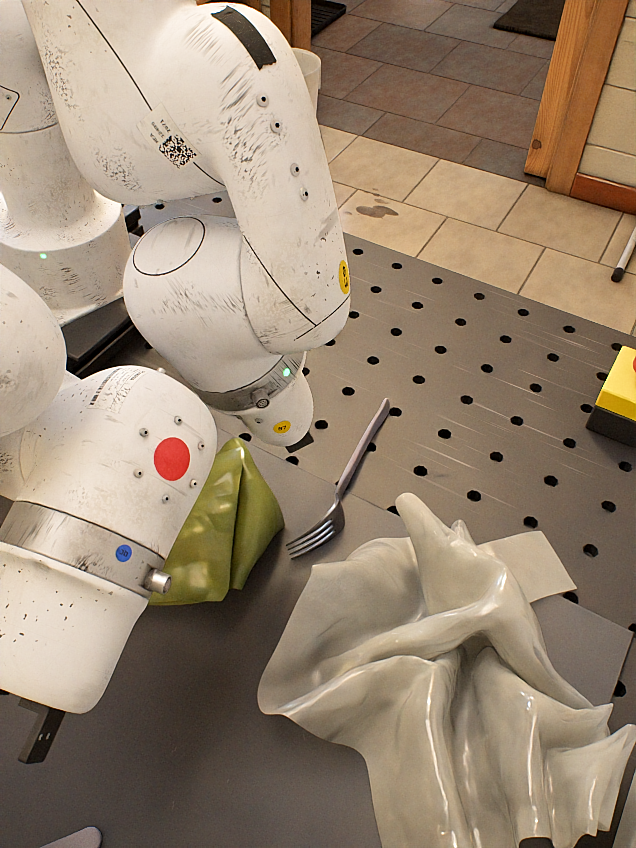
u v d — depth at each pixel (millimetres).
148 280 374
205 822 454
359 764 478
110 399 334
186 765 476
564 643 535
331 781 471
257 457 645
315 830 452
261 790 466
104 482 323
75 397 350
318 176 356
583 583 572
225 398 432
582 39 2142
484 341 755
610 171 2319
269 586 562
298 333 375
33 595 317
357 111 2806
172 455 340
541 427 678
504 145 2649
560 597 559
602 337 762
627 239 2273
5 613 315
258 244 347
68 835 448
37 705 315
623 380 645
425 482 635
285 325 370
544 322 776
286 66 330
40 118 585
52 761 476
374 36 3279
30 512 321
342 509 590
